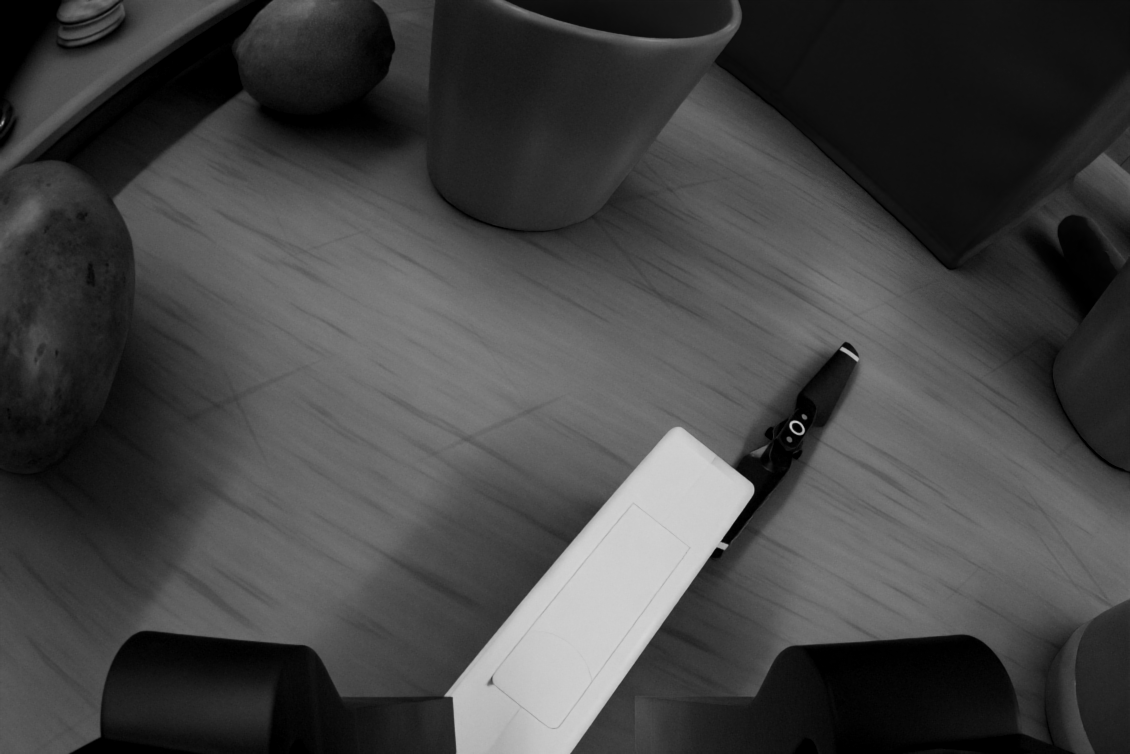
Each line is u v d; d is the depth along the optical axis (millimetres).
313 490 191
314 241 226
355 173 247
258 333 202
